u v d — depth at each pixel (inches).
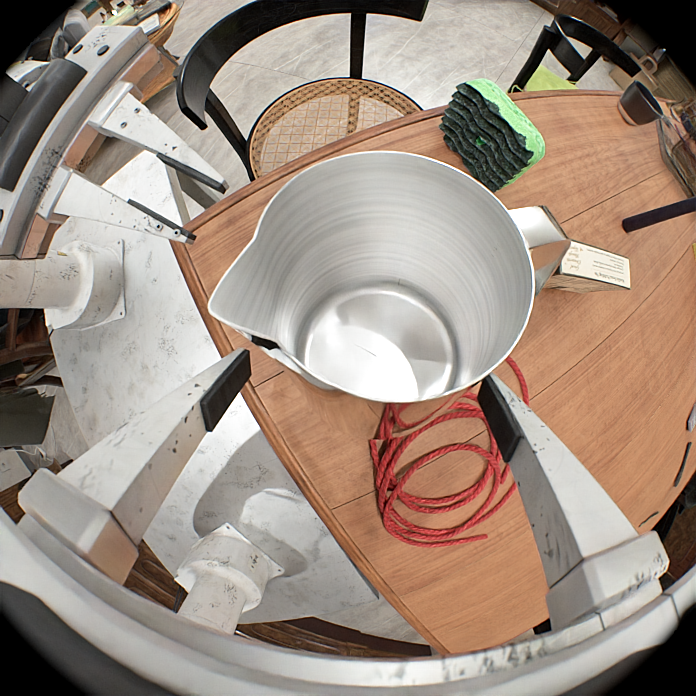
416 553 12.67
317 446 12.31
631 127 10.91
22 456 41.97
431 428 12.25
